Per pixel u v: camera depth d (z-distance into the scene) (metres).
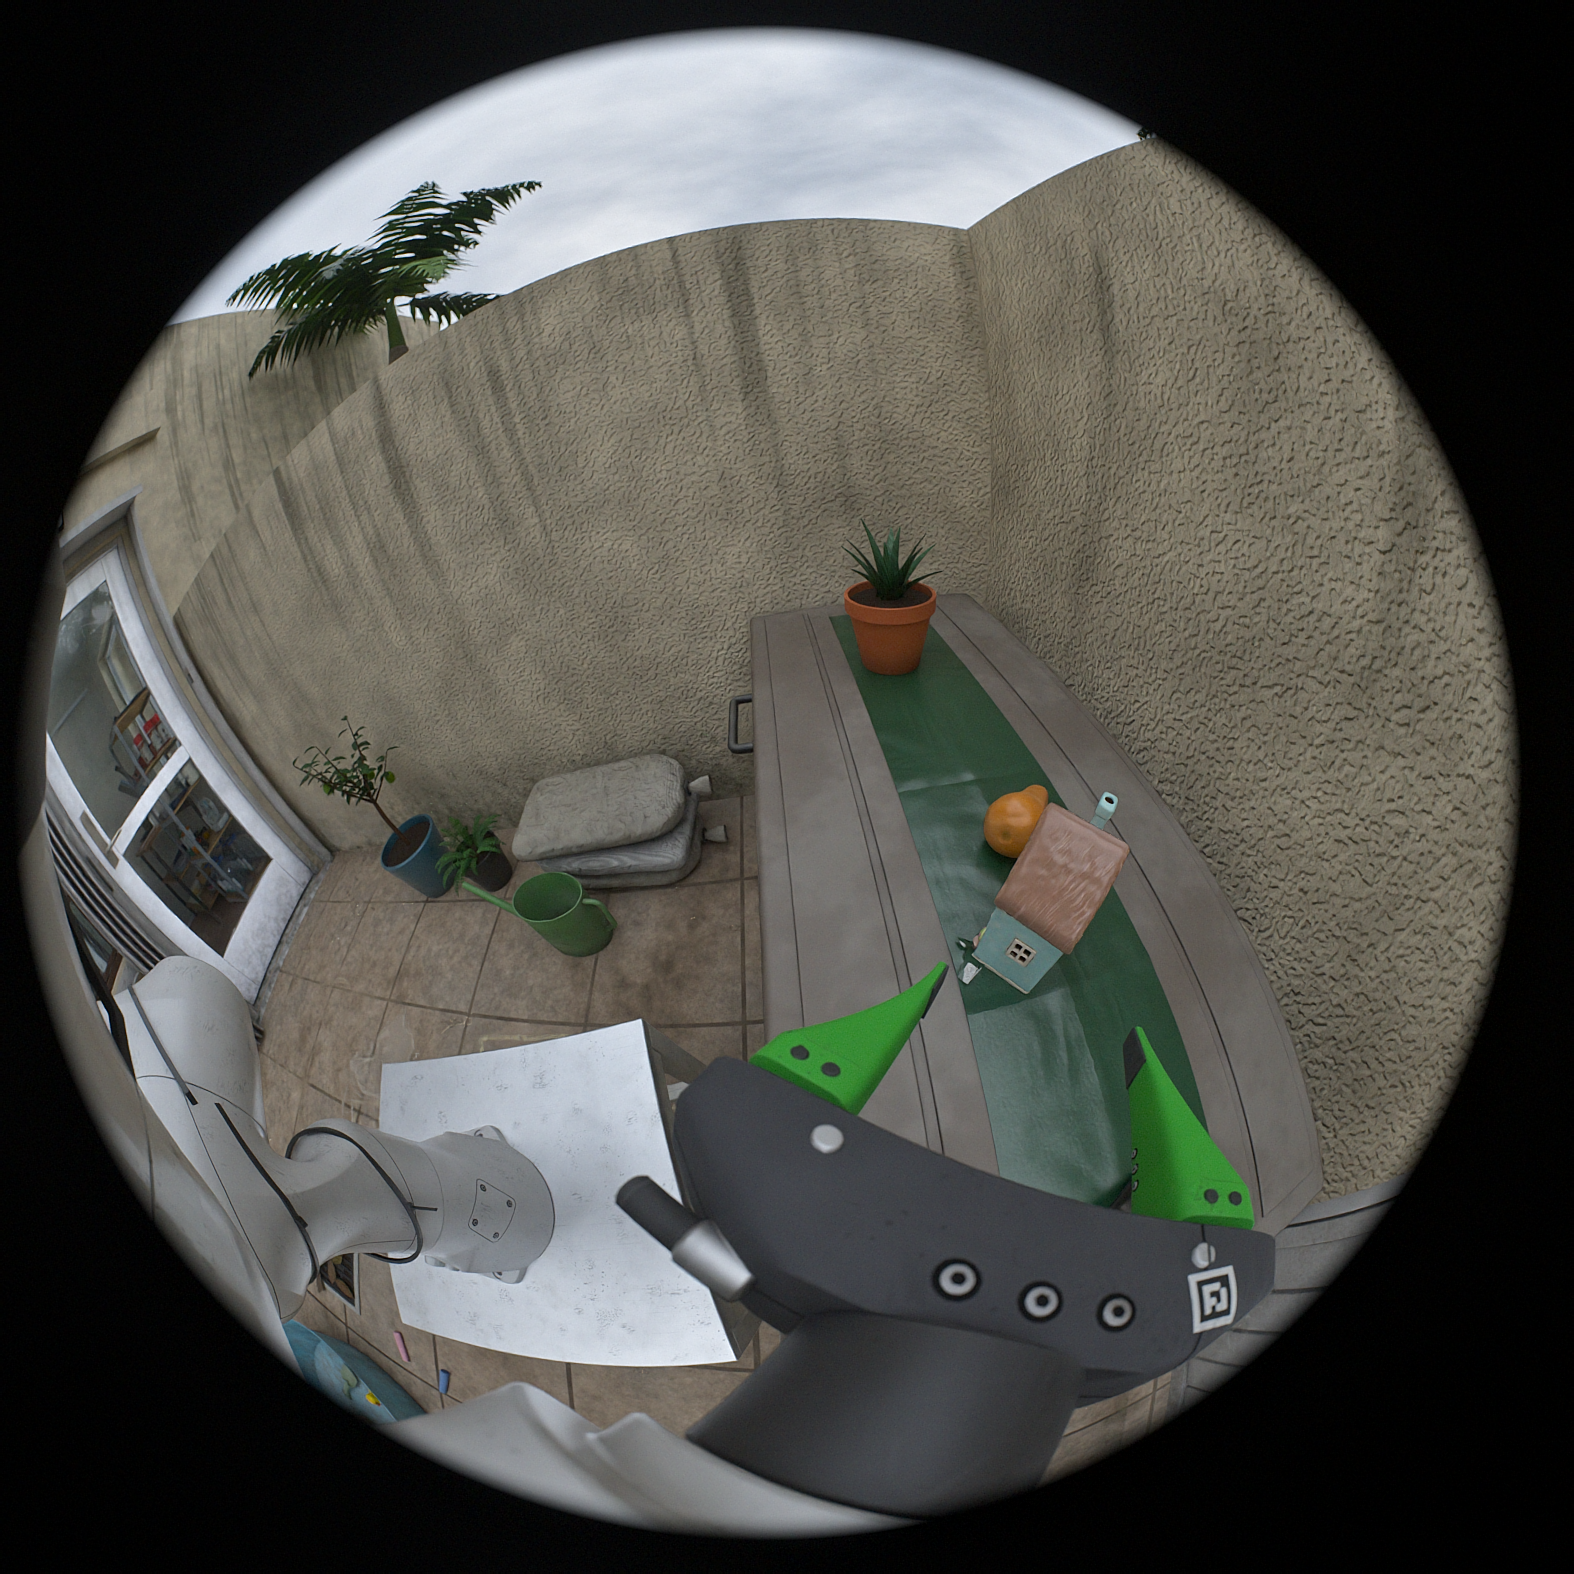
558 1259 0.229
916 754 0.558
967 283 0.455
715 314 0.539
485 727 1.179
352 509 0.667
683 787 1.147
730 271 0.470
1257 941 0.295
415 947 1.137
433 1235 0.148
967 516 0.841
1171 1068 0.223
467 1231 0.178
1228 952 0.269
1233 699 0.331
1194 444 0.255
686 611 0.996
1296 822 0.246
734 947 1.040
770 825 0.516
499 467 0.705
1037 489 0.627
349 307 1.223
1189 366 0.191
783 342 0.589
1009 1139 0.234
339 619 0.860
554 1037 0.905
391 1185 0.143
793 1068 0.085
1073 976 0.314
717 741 1.267
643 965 1.034
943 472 0.775
